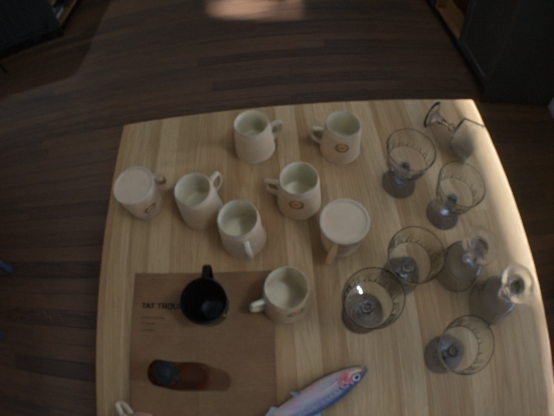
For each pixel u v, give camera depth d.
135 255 0.718
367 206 0.742
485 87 1.892
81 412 1.286
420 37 2.305
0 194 1.877
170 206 0.767
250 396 0.577
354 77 2.111
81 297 1.554
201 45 2.345
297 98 2.045
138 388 0.586
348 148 0.753
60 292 1.568
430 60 2.181
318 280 0.676
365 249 0.699
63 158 1.961
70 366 1.391
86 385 1.351
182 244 0.724
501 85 1.848
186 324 0.644
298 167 0.716
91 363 1.402
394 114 0.854
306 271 0.686
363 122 0.845
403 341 0.609
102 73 2.305
